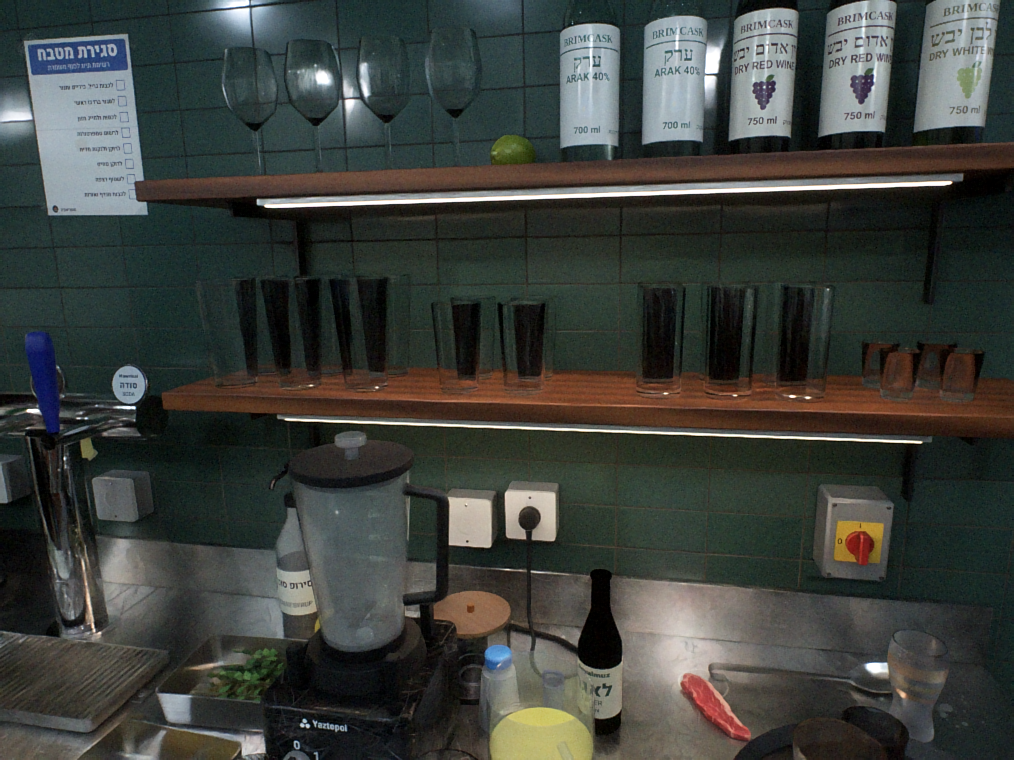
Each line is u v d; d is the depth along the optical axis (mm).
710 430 841
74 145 1187
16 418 1049
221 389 990
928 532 1036
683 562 1125
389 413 913
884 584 1066
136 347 1251
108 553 1347
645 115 865
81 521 1140
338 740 753
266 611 1242
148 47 1123
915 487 1026
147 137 1158
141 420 1051
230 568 1294
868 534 958
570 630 1161
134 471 1302
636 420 847
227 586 1305
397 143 1073
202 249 1181
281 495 1255
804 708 956
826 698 976
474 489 1174
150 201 925
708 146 983
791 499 1067
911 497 1003
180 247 1189
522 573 1172
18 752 901
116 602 1284
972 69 767
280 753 774
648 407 841
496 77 1022
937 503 1024
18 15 1158
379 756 746
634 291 1048
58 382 1046
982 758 858
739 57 827
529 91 1017
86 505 1150
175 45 1113
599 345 1077
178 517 1313
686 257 1022
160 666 1063
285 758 761
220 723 933
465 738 911
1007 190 748
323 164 1105
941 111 786
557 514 1126
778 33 799
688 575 1128
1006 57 888
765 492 1073
